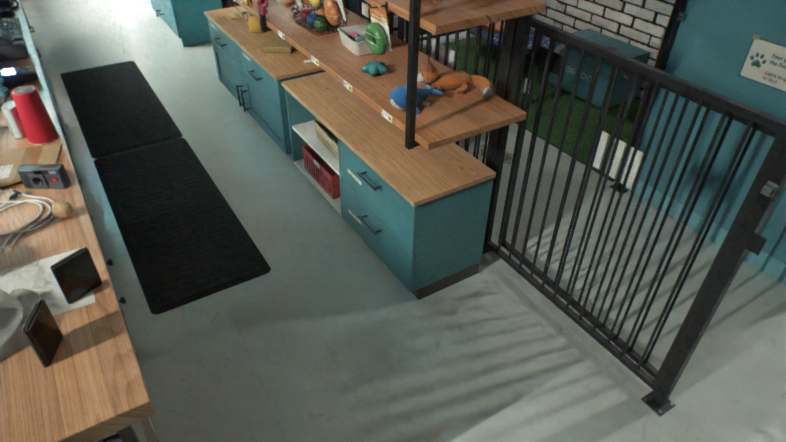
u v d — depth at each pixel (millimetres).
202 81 4339
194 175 3280
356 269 2679
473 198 2334
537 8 1789
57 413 994
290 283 2596
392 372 2211
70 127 3729
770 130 1498
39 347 1041
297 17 2709
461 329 2393
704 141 2757
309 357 2262
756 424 2055
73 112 3898
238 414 2052
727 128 1605
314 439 1979
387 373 2207
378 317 2439
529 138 3715
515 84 2045
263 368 2216
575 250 2817
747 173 2626
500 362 2258
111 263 2310
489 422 2043
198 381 2162
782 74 2363
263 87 3310
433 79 2127
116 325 1157
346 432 2002
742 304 2538
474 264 2609
